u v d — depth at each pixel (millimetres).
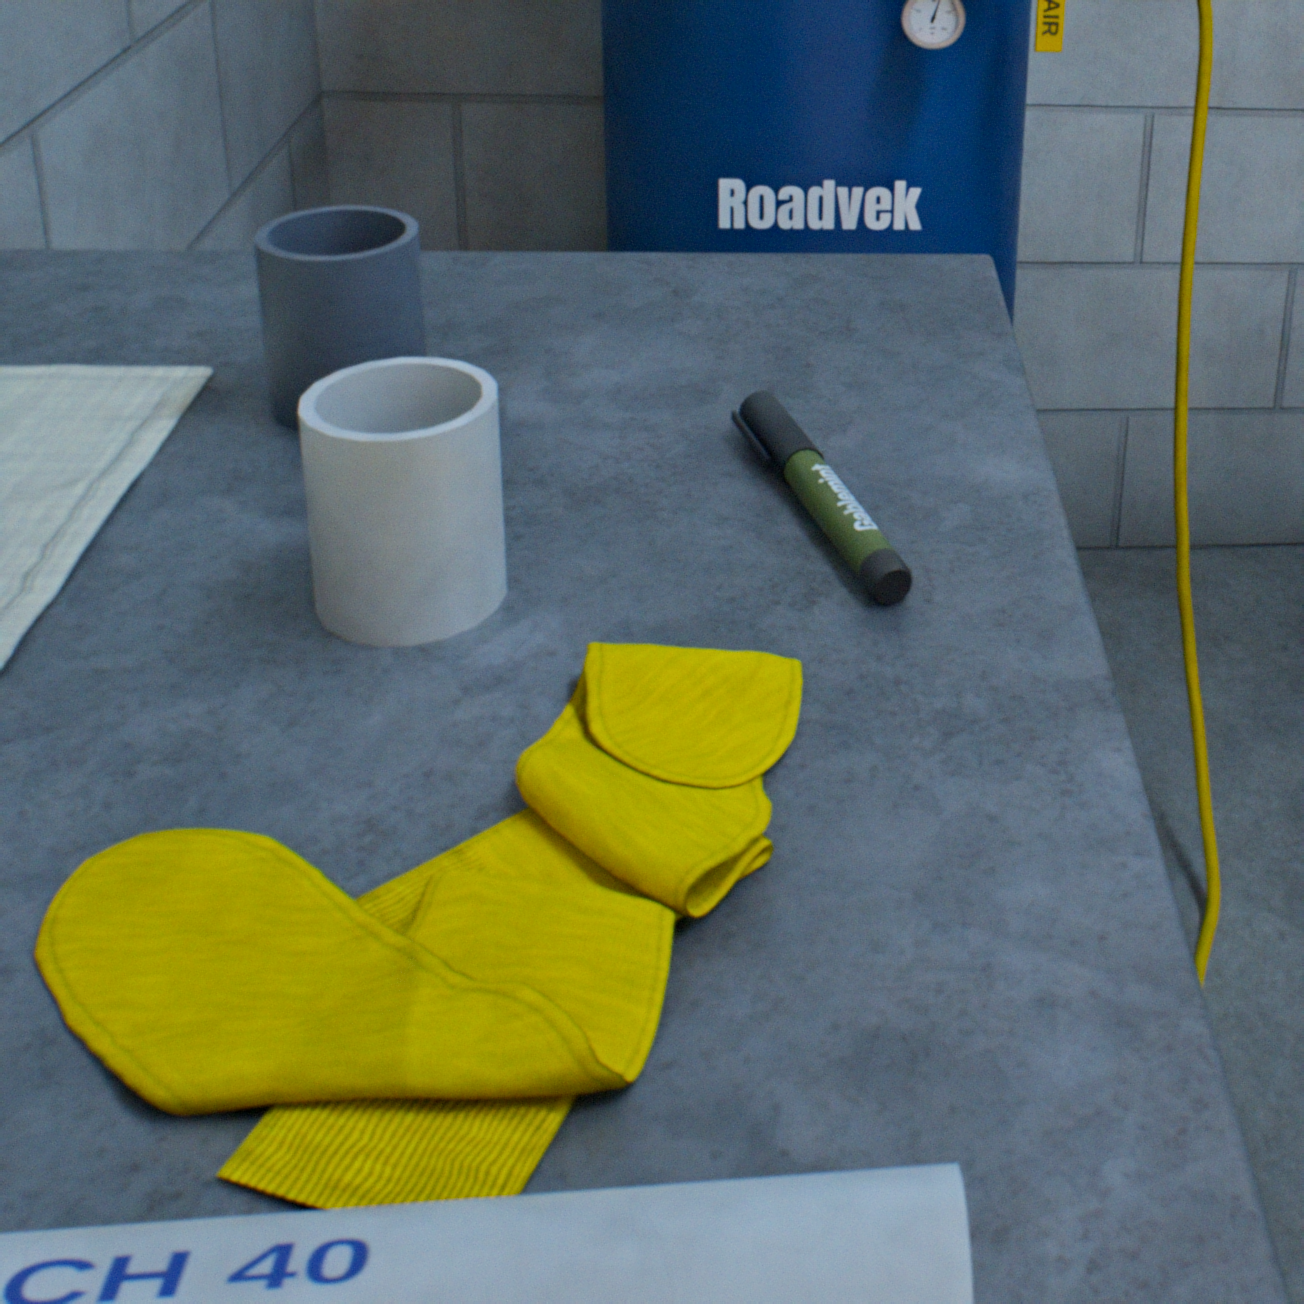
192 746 491
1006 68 1638
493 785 483
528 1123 379
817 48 1513
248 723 501
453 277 808
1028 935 443
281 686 518
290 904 434
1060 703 534
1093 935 444
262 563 578
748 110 1534
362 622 538
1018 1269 356
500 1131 376
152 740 492
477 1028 386
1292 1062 1555
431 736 501
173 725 498
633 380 720
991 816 484
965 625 570
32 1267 293
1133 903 456
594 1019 402
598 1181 369
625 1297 297
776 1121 386
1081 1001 424
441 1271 298
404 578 533
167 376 695
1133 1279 355
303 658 531
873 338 774
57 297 761
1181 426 1677
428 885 432
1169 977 433
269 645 537
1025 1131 387
